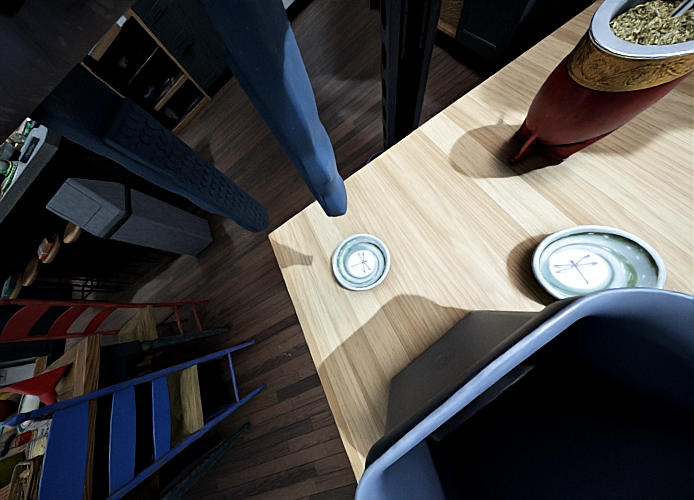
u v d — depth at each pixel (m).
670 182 0.164
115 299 2.189
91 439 0.622
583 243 0.169
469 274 0.206
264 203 1.585
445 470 0.153
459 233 0.218
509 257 0.195
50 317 2.414
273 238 0.327
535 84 0.222
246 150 1.851
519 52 0.974
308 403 1.077
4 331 0.835
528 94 0.223
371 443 0.206
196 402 0.848
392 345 0.219
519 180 0.207
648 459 0.090
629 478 0.089
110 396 0.747
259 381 1.229
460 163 0.235
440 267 0.218
